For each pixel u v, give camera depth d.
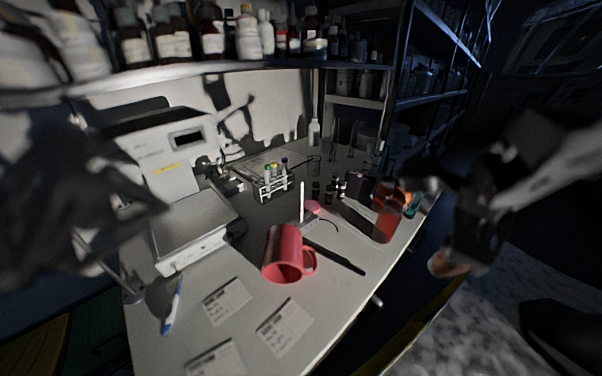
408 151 1.300
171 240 0.382
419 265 1.312
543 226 1.492
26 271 0.063
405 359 0.290
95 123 0.462
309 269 0.384
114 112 0.486
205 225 0.418
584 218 1.549
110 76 0.186
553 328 0.282
